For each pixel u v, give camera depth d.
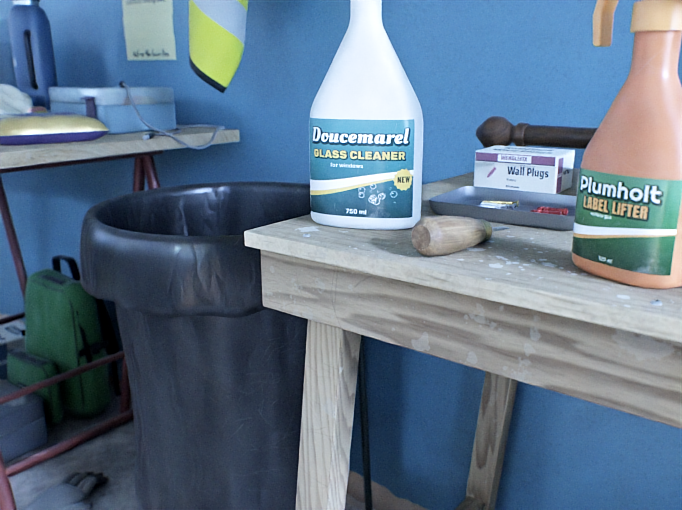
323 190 0.617
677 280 0.441
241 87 1.398
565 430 1.110
